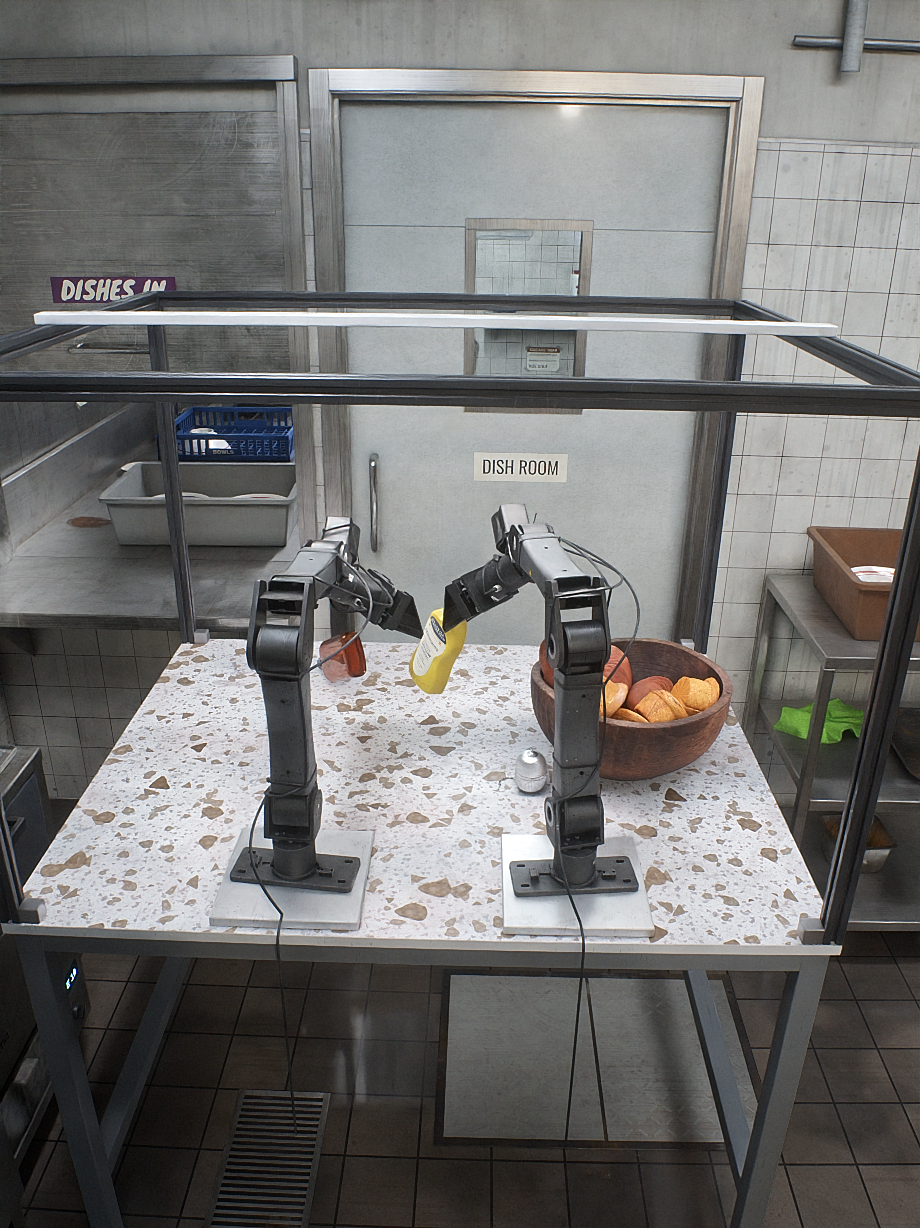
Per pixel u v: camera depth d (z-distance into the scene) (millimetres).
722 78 2034
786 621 2561
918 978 2379
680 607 2588
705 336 2317
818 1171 1892
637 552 2557
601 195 2202
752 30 2004
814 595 2363
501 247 5930
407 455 2464
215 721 1916
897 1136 1964
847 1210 1814
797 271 2200
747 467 2393
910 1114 2013
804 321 2246
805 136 2086
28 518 2773
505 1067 2127
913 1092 2065
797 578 2467
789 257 2188
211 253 2190
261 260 2194
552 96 2090
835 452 2372
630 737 1610
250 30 2026
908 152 2090
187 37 2033
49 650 2646
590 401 1052
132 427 3599
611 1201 1836
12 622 2303
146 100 2086
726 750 1842
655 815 1647
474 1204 1828
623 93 2052
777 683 2637
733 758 1816
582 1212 1814
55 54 2050
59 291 2228
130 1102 1777
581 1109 2027
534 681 1732
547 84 2049
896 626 1154
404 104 2133
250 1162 1901
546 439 2439
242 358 2287
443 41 2028
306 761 1360
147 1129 1964
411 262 2272
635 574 2582
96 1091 2045
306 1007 2281
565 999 2313
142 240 2181
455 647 1721
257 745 1836
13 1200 1573
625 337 2332
